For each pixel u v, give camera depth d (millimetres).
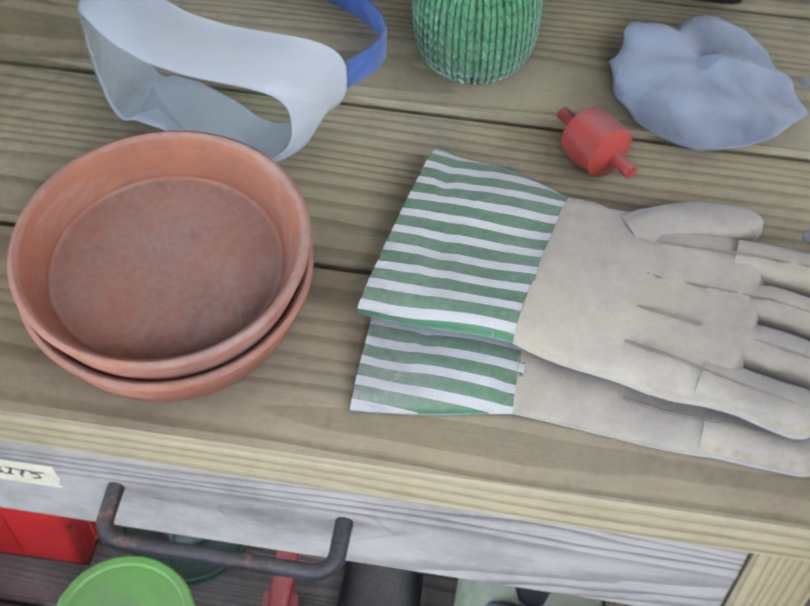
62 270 644
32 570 1334
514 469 610
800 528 593
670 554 658
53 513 745
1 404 629
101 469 686
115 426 623
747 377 611
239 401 631
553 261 651
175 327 624
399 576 1249
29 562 1339
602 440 620
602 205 706
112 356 614
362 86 758
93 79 760
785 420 598
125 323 625
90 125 738
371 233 693
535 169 721
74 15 792
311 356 647
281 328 622
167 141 671
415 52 775
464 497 617
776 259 653
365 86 758
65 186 656
